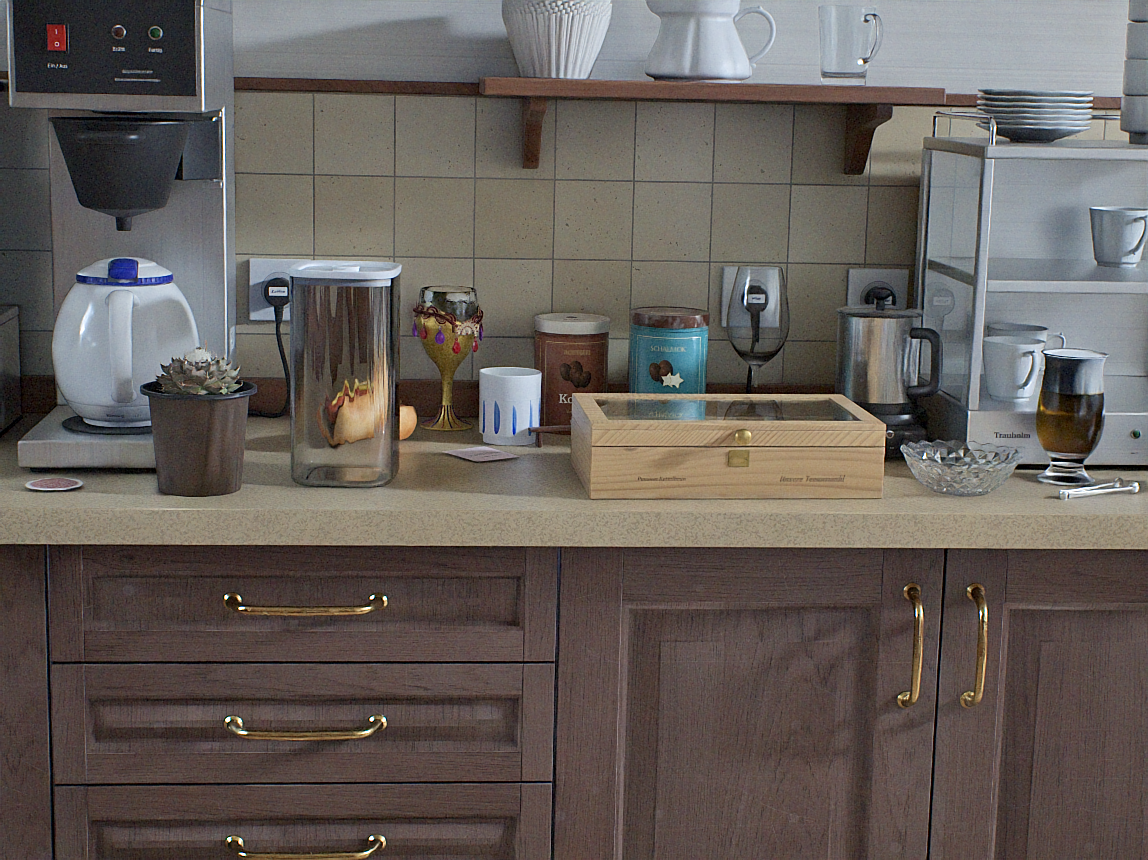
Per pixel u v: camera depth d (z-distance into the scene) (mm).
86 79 2171
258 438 2486
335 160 2613
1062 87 2677
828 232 2682
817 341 2709
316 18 2585
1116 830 2282
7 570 2124
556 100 2621
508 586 2177
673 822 2238
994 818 2270
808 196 2670
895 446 2434
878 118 2480
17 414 2556
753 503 2177
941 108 2662
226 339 2459
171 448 2132
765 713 2222
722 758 2228
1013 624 2232
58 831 2183
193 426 2120
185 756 2179
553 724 2206
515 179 2636
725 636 2203
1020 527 2161
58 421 2352
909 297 2707
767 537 2141
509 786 2214
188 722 2173
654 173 2649
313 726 2184
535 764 2211
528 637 2183
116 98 2180
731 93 2421
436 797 2210
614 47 2621
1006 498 2235
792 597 2198
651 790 2231
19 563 2124
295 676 2171
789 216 2674
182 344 2291
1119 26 2668
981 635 2177
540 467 2347
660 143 2642
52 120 2237
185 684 2163
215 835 2201
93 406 2276
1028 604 2222
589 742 2211
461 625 2178
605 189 2648
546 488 2230
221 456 2141
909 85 2661
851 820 2260
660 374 2472
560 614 2181
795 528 2142
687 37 2461
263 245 2627
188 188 2420
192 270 2439
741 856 2252
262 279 2626
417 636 2173
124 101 2181
